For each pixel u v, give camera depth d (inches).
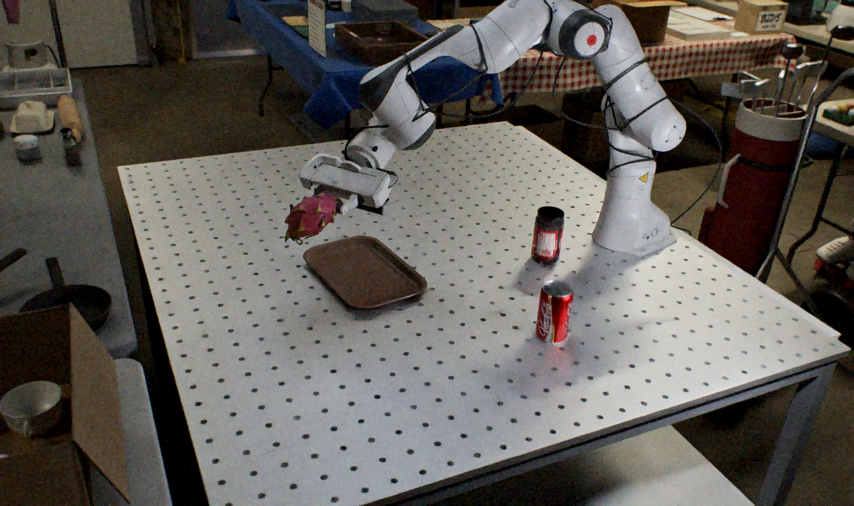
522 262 73.72
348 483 48.15
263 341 60.59
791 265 135.78
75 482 40.88
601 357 61.05
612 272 72.93
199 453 49.73
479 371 58.69
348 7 160.56
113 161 159.95
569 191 88.75
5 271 66.81
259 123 183.85
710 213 108.94
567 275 72.01
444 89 133.49
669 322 65.95
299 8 162.13
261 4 164.13
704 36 155.90
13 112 100.56
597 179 92.53
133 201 80.75
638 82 67.83
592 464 77.84
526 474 76.17
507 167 94.03
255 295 66.29
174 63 223.14
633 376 59.13
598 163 172.82
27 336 51.41
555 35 62.93
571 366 59.83
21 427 48.14
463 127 105.60
